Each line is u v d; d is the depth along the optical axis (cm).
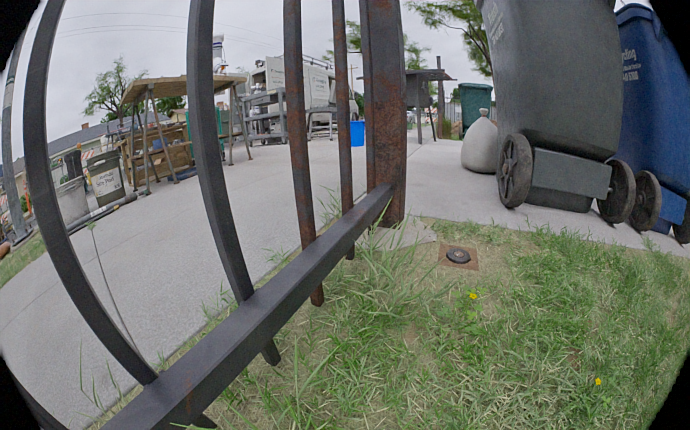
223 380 12.5
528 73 45.1
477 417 13.7
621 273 24.2
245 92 667.8
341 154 35.0
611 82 26.1
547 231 45.5
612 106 29.7
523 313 27.0
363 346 26.6
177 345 23.5
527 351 21.0
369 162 46.4
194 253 47.4
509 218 56.8
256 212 70.5
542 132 49.5
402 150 48.3
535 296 28.1
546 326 22.7
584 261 32.7
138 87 88.2
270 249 49.1
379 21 37.7
